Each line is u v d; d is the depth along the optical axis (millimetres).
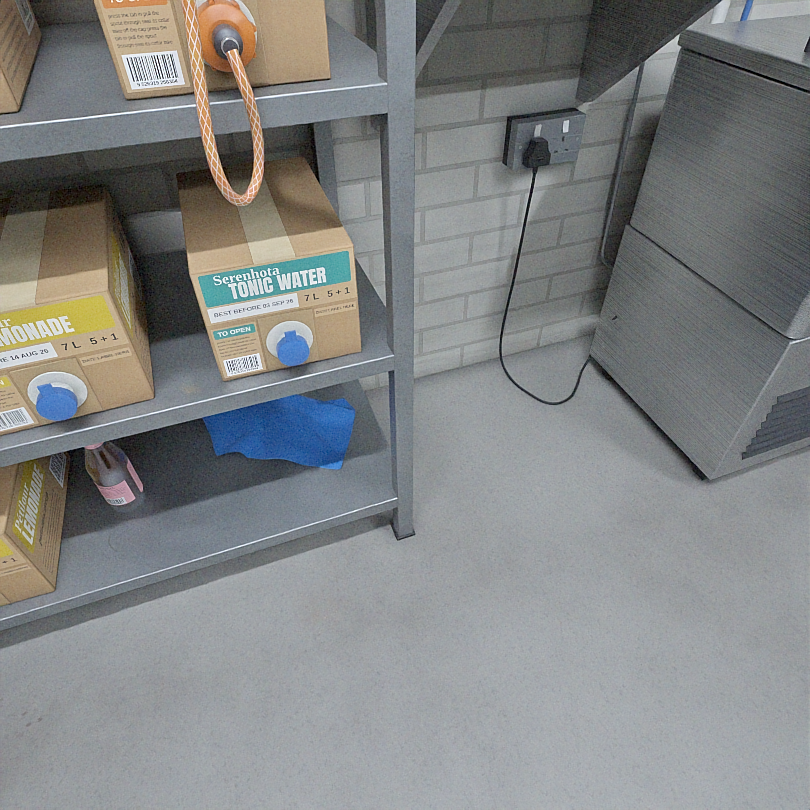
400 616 992
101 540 954
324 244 675
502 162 1119
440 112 1012
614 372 1348
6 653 948
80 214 732
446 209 1146
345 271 694
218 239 684
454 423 1325
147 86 507
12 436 678
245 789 810
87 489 1030
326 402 1162
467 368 1466
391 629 975
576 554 1078
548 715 878
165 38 488
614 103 1123
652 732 861
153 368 766
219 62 487
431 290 1268
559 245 1314
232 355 721
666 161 1042
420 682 913
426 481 1204
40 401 633
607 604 1007
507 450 1265
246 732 862
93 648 954
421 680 915
